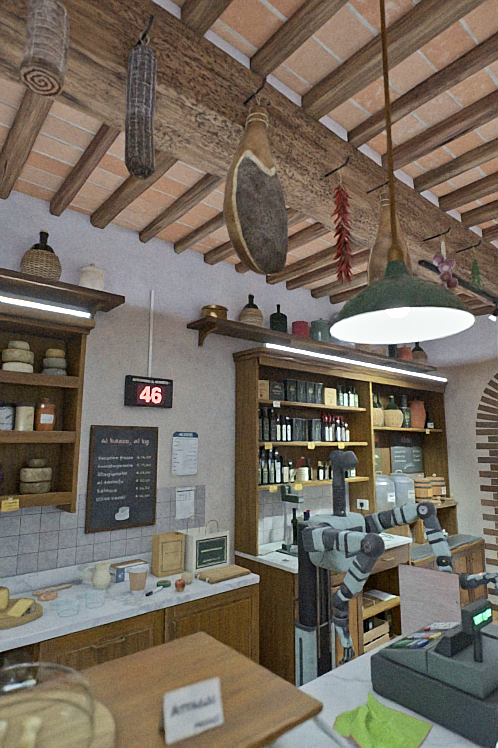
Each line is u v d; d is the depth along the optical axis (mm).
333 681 1428
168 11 1419
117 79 1319
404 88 1807
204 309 3180
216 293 3437
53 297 2544
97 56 1247
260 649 2952
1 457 2340
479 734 1124
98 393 2734
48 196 2606
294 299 4021
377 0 1448
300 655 2013
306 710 648
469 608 1204
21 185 2496
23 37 1185
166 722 583
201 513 3106
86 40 1230
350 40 1593
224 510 3246
